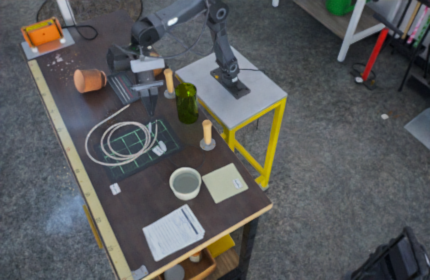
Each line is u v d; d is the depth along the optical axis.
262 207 1.114
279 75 2.693
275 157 2.258
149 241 1.048
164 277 1.625
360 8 2.400
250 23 3.070
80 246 1.925
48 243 1.935
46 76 1.460
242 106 1.414
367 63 2.545
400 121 2.427
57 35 1.578
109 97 1.390
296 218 2.015
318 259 1.879
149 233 1.061
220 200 1.126
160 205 1.119
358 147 2.301
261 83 1.488
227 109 1.405
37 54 1.533
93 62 1.509
